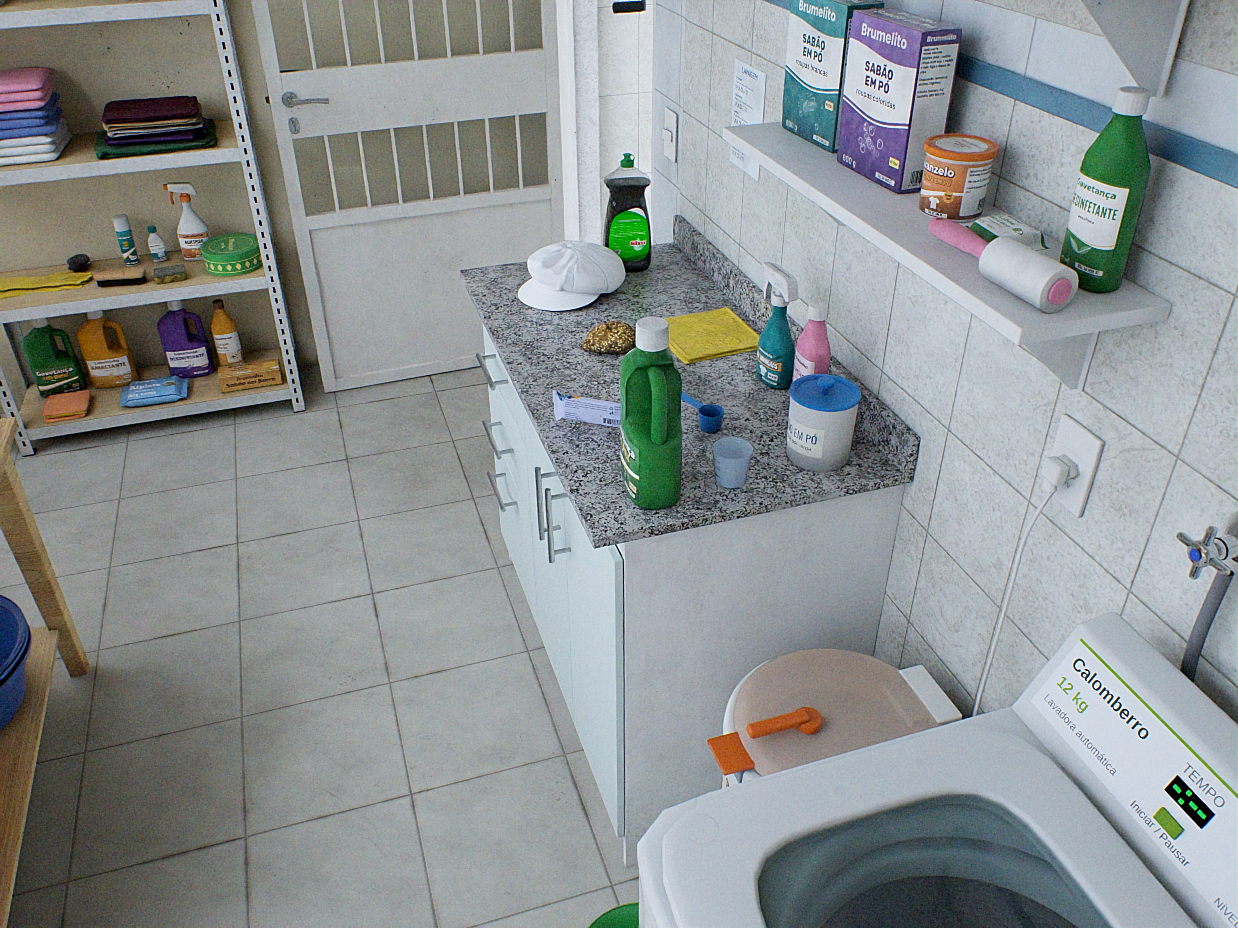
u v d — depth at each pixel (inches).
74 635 97.19
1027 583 57.13
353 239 135.02
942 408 62.11
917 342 63.44
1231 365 41.50
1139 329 45.90
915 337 63.55
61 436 135.88
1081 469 50.70
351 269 137.08
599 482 65.74
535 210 141.82
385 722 94.04
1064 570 53.88
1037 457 54.36
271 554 114.71
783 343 73.60
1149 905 38.49
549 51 130.29
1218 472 43.10
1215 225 41.01
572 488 65.20
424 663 100.35
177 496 124.19
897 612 72.01
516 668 99.72
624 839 79.70
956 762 44.27
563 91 135.25
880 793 42.95
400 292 141.25
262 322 146.06
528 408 73.65
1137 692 43.24
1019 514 56.72
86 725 93.81
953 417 61.17
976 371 58.16
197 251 132.91
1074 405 50.89
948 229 47.54
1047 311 42.83
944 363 61.06
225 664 100.33
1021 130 50.95
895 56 53.05
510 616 105.97
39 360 133.31
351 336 142.14
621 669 68.84
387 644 102.60
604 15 138.24
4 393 126.53
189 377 140.65
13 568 112.83
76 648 97.39
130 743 92.02
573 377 77.37
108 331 137.33
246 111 130.37
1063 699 46.09
